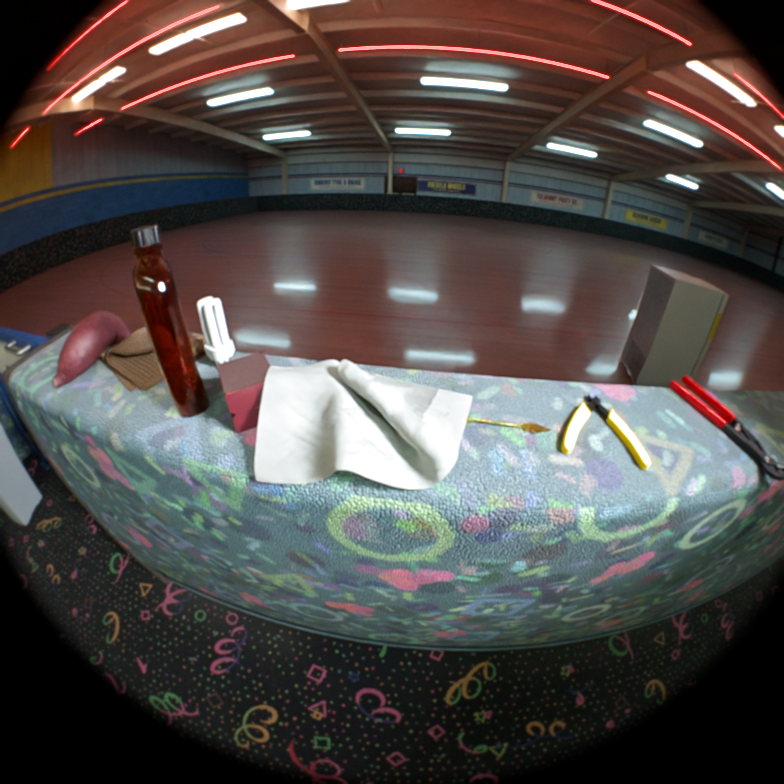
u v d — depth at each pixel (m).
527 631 0.454
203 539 0.358
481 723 0.437
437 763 0.319
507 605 0.359
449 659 0.633
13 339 0.510
